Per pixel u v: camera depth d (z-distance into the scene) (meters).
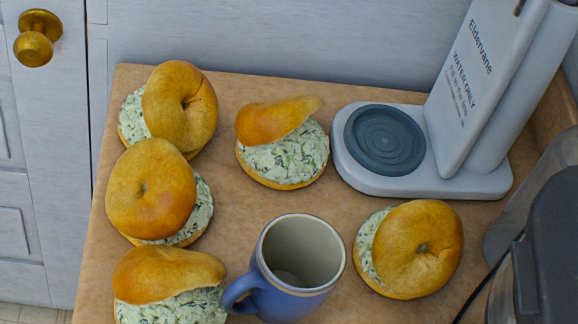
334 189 0.760
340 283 0.676
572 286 0.301
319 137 0.761
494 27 0.610
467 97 0.672
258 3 0.816
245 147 0.766
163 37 0.878
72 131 1.052
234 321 0.648
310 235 0.632
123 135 0.778
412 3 0.782
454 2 0.770
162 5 0.837
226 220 0.730
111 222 0.691
